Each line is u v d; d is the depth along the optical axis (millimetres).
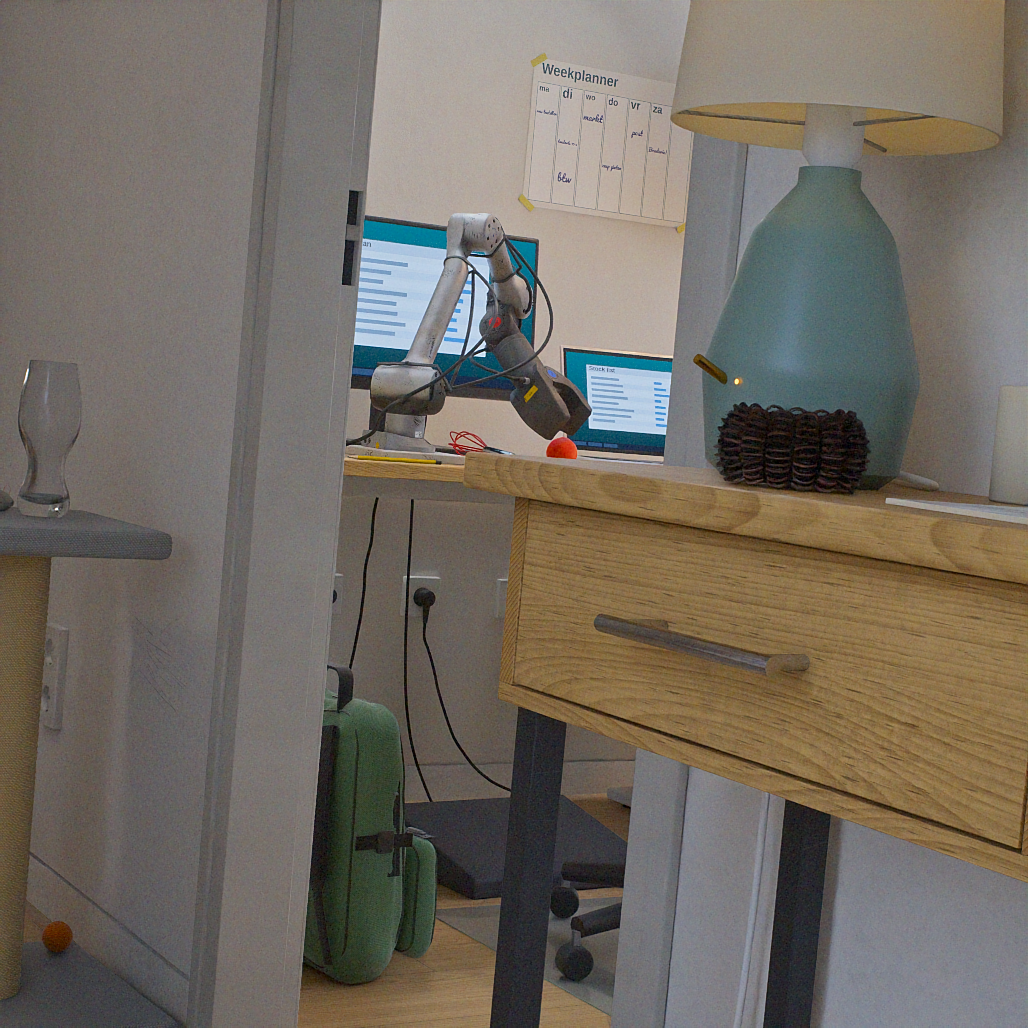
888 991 1392
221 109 2511
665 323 4230
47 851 2964
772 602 1064
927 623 961
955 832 940
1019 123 1321
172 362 2617
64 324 3005
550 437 3455
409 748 4006
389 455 3140
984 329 1340
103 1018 2429
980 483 1337
